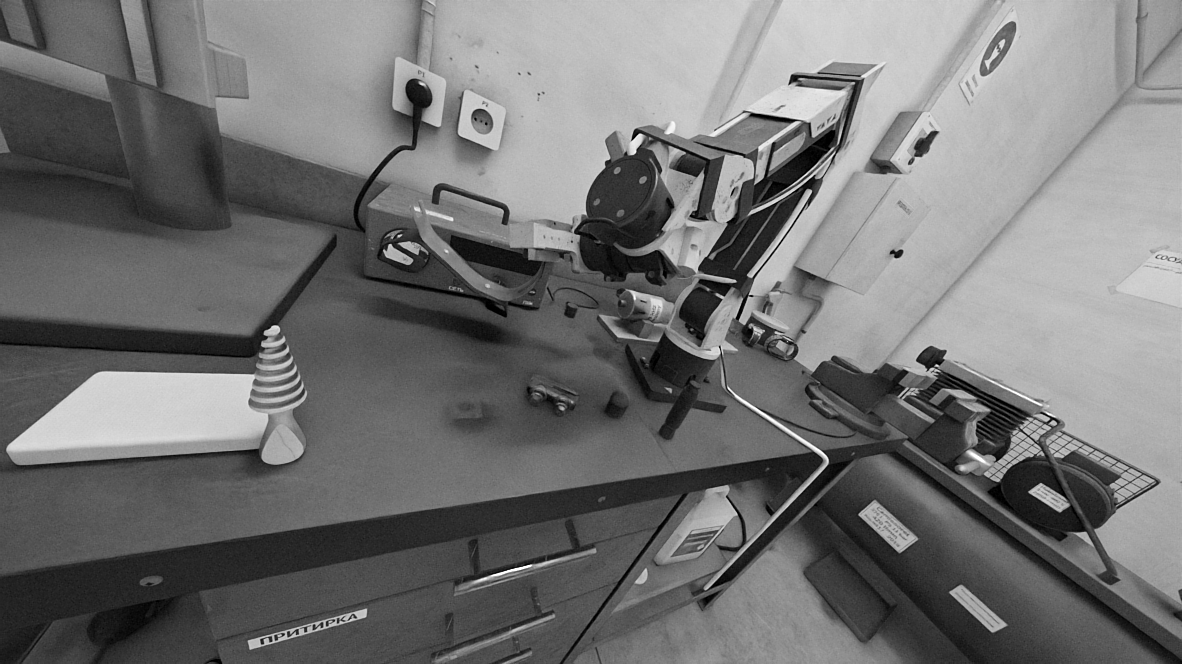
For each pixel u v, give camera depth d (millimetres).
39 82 401
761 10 697
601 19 600
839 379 706
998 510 1051
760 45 685
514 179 688
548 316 592
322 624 306
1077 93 1326
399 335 387
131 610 526
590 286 856
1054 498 988
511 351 446
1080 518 942
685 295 469
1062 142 1491
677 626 1018
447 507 236
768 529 970
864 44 835
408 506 227
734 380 653
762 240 417
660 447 385
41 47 250
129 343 246
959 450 550
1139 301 1394
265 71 480
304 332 334
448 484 251
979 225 1612
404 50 524
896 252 1138
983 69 1044
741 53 729
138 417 198
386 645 377
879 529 1235
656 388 470
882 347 1973
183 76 285
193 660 537
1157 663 815
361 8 483
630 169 241
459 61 556
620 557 522
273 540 191
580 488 295
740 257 435
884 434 655
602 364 509
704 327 453
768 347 978
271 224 457
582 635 687
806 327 1448
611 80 659
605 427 379
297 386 199
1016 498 1048
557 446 326
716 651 997
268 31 462
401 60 497
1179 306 1320
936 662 1240
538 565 328
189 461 203
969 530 1086
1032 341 1622
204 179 364
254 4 445
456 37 539
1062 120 1391
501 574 309
